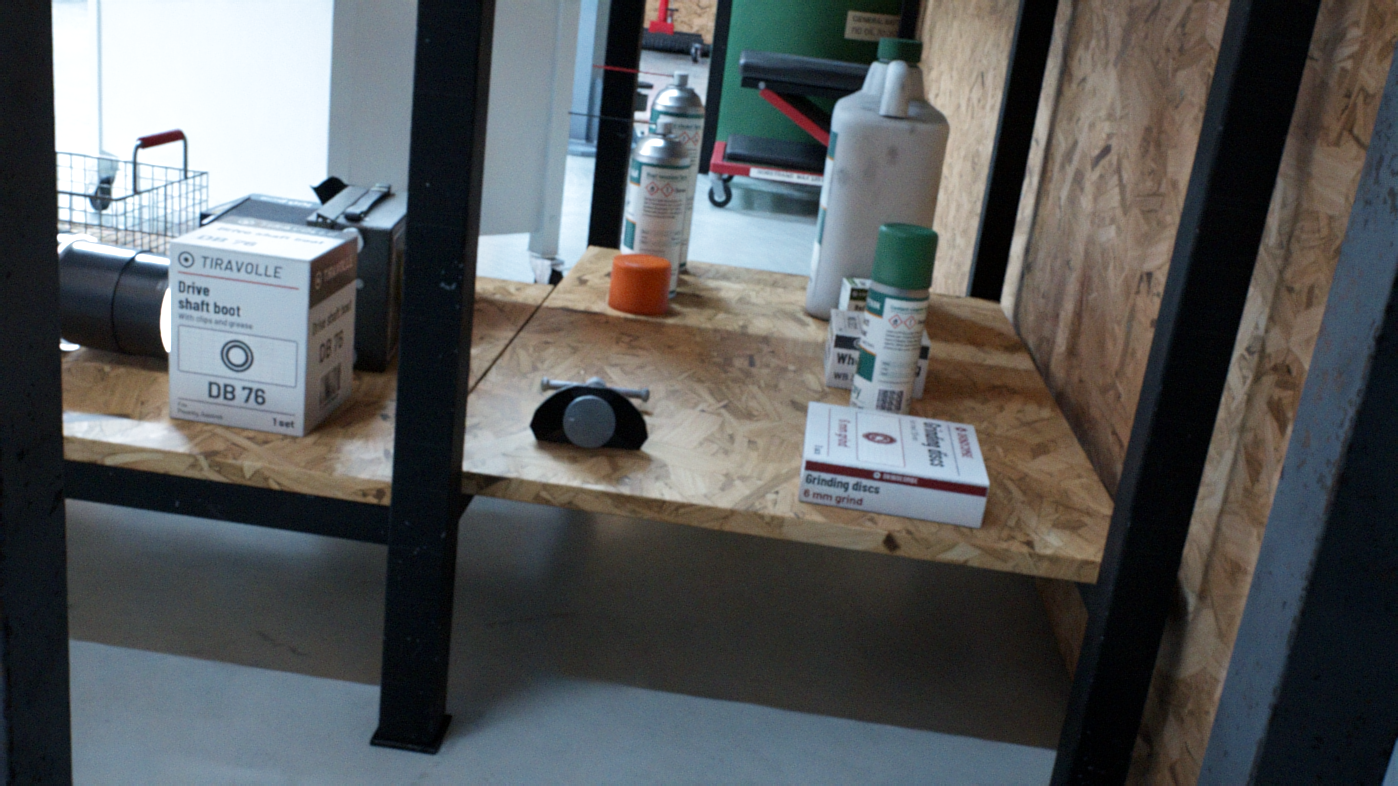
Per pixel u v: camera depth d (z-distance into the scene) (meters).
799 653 1.152
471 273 0.868
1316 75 0.803
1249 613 0.433
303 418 0.949
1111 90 1.316
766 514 0.922
